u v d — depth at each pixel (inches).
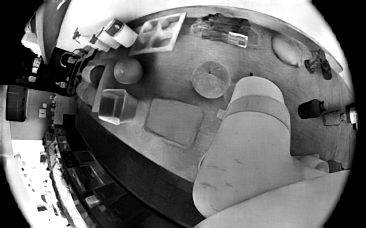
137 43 13.69
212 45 10.21
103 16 12.07
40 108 64.35
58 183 94.22
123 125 14.79
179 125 11.04
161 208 53.64
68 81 37.60
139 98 13.77
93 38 14.51
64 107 89.13
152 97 12.92
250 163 1.99
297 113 6.42
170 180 52.19
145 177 58.65
